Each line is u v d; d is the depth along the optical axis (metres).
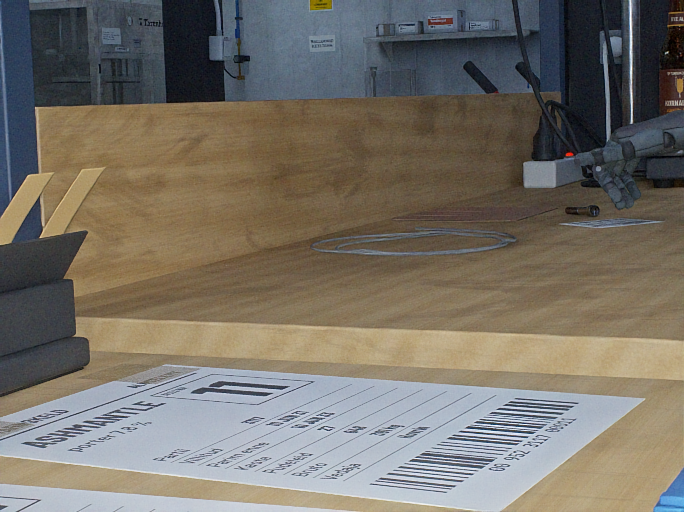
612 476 0.571
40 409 0.731
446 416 0.685
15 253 0.774
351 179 1.717
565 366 0.908
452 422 0.672
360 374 0.799
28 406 0.741
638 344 0.887
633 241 1.455
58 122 1.146
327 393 0.748
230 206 1.425
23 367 0.780
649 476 0.569
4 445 0.655
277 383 0.778
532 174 2.318
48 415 0.716
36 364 0.791
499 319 0.978
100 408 0.729
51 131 1.137
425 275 1.232
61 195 1.151
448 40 9.989
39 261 0.804
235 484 0.577
